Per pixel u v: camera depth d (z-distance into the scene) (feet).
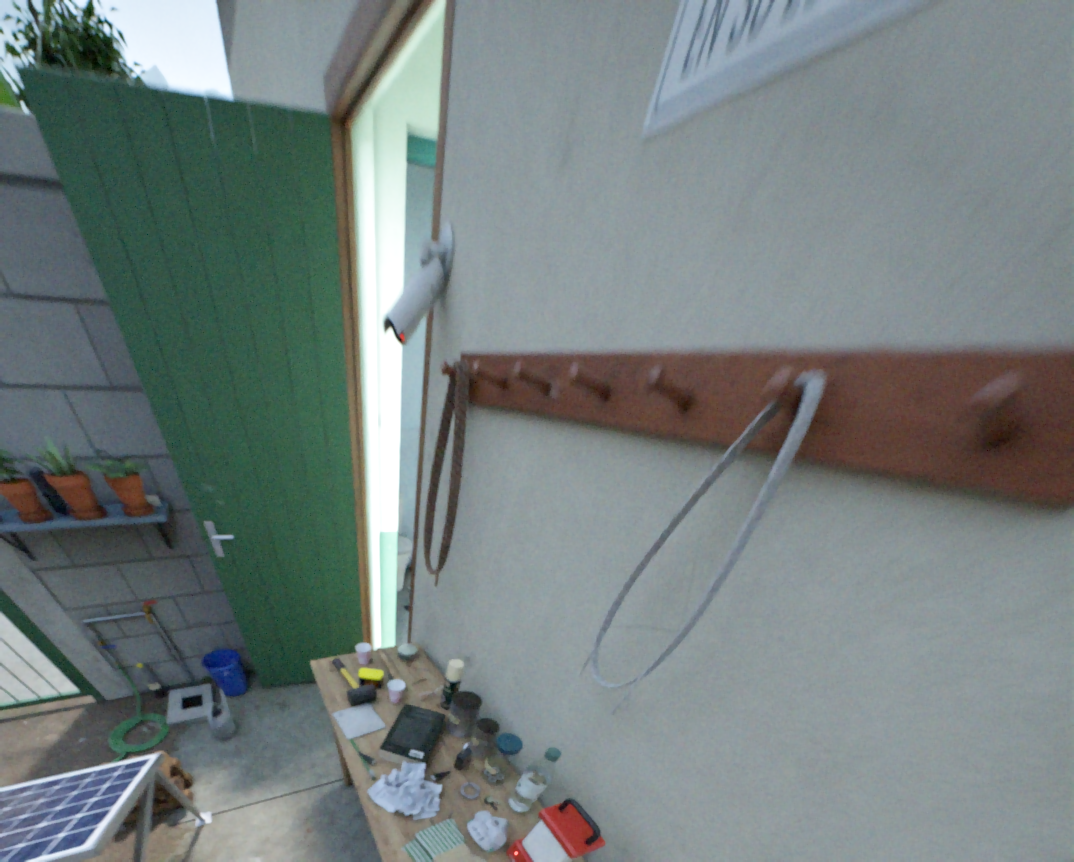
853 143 0.893
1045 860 0.917
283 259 3.620
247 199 3.318
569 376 1.471
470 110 1.858
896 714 1.081
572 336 1.685
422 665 4.154
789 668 1.283
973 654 0.932
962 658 0.949
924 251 0.846
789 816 1.406
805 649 1.230
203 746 6.873
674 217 1.239
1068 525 0.781
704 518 1.397
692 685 1.612
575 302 1.629
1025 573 0.840
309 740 7.061
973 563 0.897
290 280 3.731
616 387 1.520
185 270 3.550
